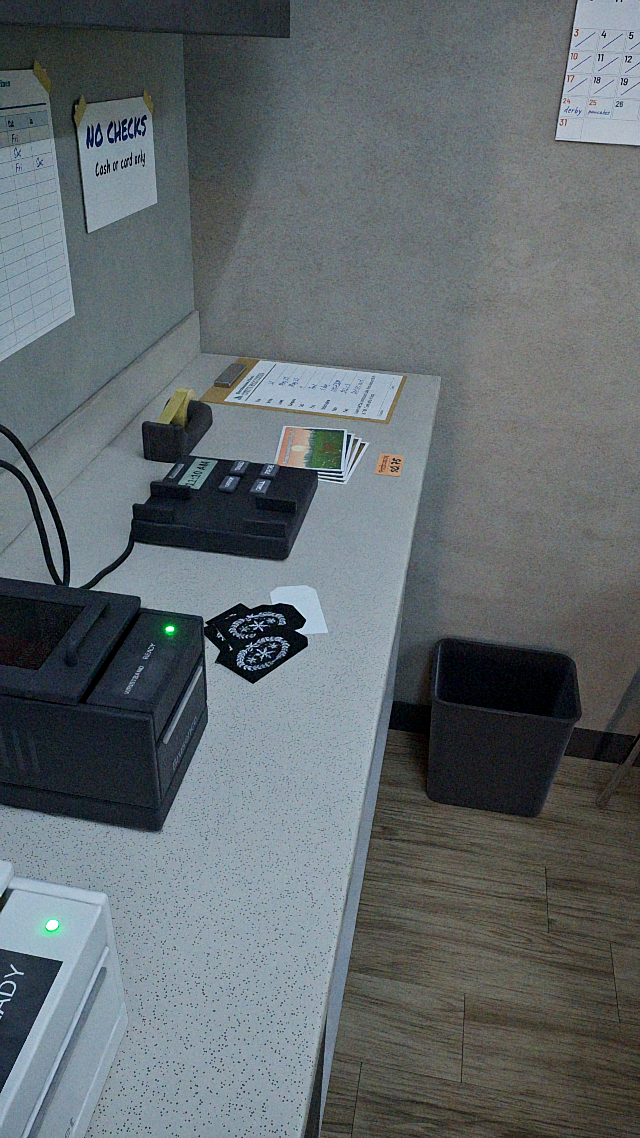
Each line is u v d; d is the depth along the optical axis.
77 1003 0.410
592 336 1.455
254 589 0.911
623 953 1.533
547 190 1.347
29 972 0.396
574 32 1.225
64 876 0.592
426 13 1.250
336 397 1.400
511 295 1.443
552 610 1.763
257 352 1.580
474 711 1.642
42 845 0.614
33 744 0.594
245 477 1.066
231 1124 0.460
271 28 1.028
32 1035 0.371
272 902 0.581
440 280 1.451
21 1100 0.358
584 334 1.456
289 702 0.758
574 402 1.522
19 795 0.628
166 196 1.346
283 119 1.361
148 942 0.551
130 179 1.190
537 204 1.361
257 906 0.578
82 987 0.415
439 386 1.487
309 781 0.678
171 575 0.928
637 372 1.474
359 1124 1.271
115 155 1.132
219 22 0.837
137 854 0.611
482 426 1.577
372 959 1.504
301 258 1.474
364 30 1.276
